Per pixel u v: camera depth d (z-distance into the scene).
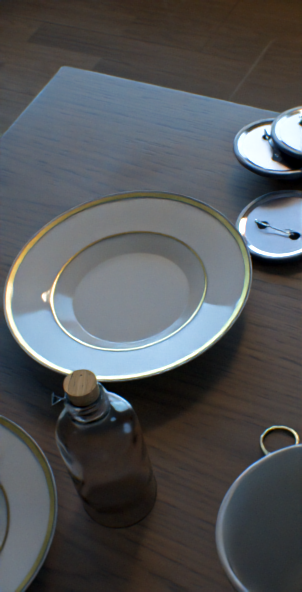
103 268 0.669
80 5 2.192
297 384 0.598
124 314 0.643
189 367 0.617
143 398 0.608
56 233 0.677
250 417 0.589
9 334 0.654
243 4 2.107
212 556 0.539
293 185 0.697
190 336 0.612
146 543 0.550
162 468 0.577
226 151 0.727
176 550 0.544
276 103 1.902
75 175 0.735
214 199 0.700
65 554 0.553
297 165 0.686
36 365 0.635
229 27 2.065
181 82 1.980
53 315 0.641
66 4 2.203
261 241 0.663
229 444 0.580
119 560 0.546
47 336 0.628
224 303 0.621
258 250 0.659
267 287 0.646
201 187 0.709
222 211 0.692
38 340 0.625
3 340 0.652
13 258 0.694
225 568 0.468
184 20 2.102
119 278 0.662
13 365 0.638
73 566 0.548
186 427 0.591
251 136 0.707
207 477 0.569
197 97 0.768
